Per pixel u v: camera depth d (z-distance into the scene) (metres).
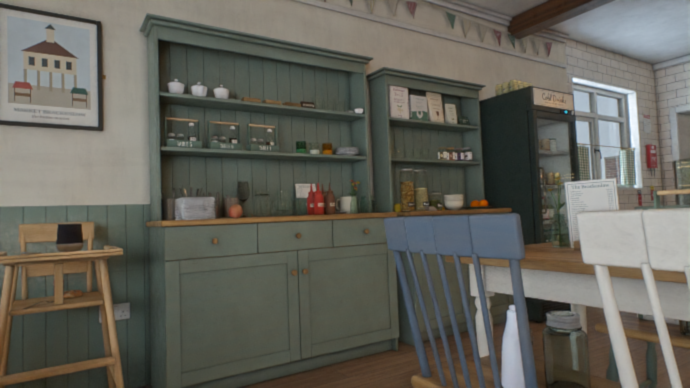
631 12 4.384
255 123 2.911
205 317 2.264
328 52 3.009
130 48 2.553
